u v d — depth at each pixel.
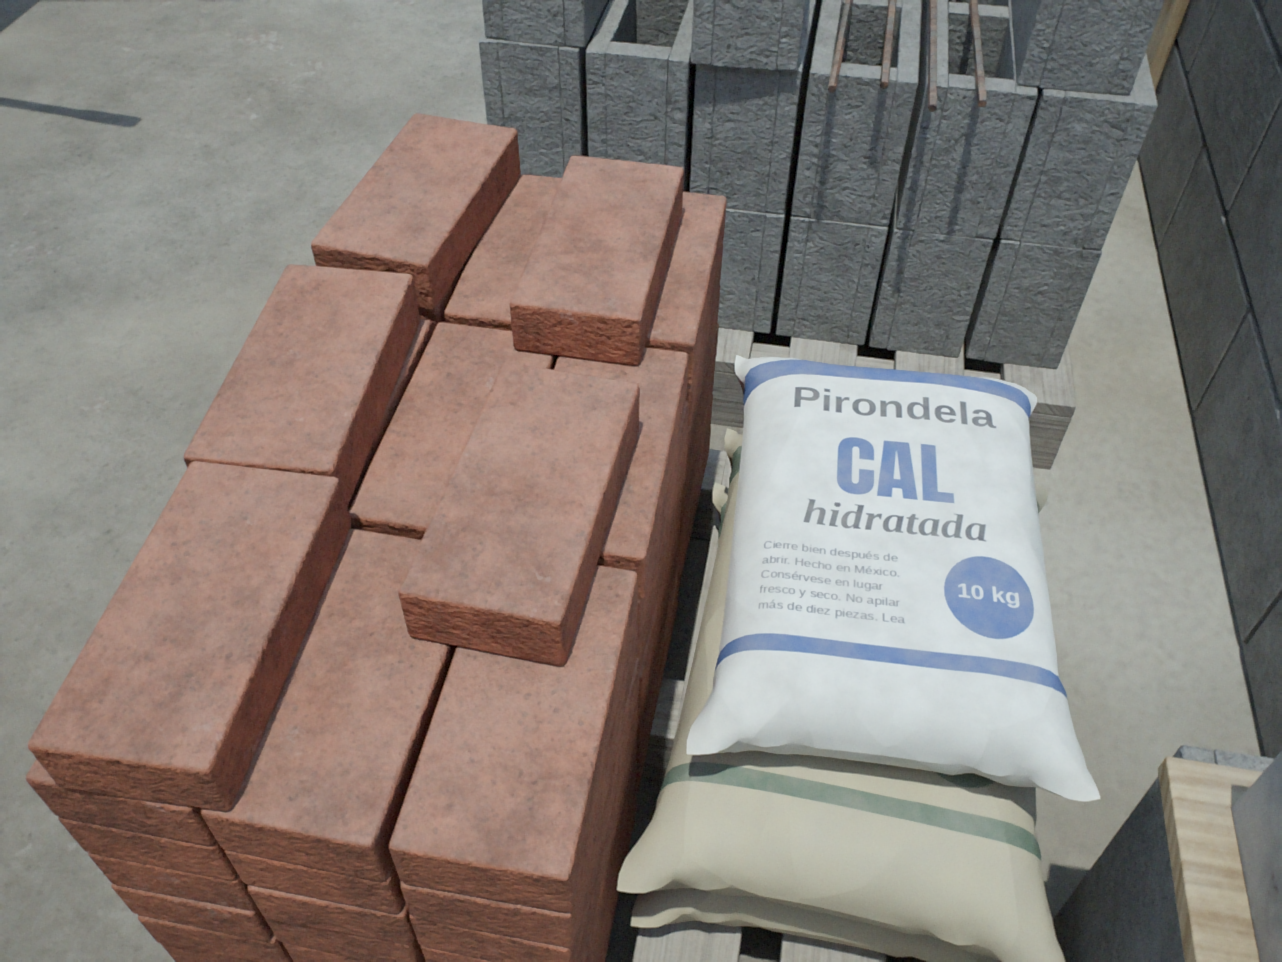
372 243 0.966
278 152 2.054
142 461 1.530
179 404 1.606
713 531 1.298
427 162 1.052
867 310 1.475
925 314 1.461
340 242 0.966
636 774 1.042
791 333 1.526
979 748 0.801
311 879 0.714
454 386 0.922
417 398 0.912
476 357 0.946
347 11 2.434
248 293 1.777
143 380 1.639
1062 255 1.363
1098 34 1.178
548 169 1.408
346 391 0.841
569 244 0.967
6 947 1.094
